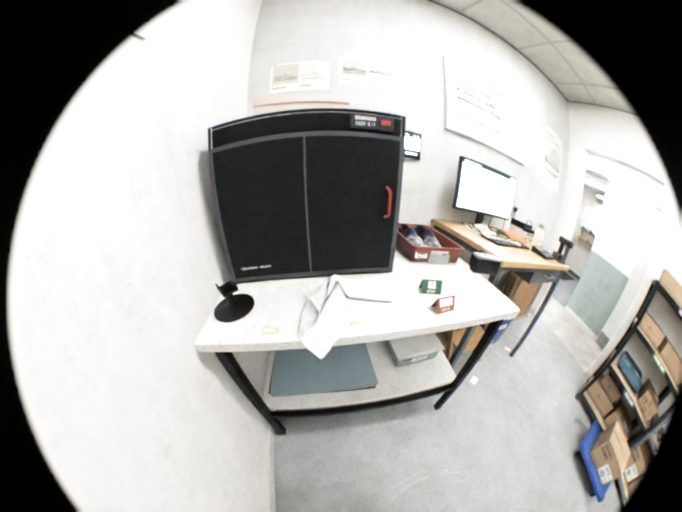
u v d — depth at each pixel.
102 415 0.084
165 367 0.276
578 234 2.667
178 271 0.355
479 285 0.632
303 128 0.371
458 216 1.106
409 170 0.909
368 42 0.391
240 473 0.429
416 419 0.961
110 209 0.125
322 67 0.492
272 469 0.686
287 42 0.342
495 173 0.799
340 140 0.400
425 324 0.463
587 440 0.366
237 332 0.425
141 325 0.225
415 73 0.530
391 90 0.611
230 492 0.325
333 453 0.812
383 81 0.572
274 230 0.520
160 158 0.212
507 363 1.219
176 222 0.329
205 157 0.392
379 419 0.976
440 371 0.900
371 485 0.667
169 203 0.289
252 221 0.491
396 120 0.381
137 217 0.198
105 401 0.101
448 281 0.644
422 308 0.515
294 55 0.415
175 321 0.336
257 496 0.456
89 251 0.097
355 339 0.439
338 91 0.601
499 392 1.026
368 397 0.801
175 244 0.336
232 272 0.569
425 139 0.798
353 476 0.710
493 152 0.828
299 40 0.345
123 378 0.155
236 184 0.418
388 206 0.497
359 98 0.637
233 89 0.385
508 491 0.466
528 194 1.013
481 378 1.144
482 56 0.341
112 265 0.152
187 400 0.323
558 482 0.329
